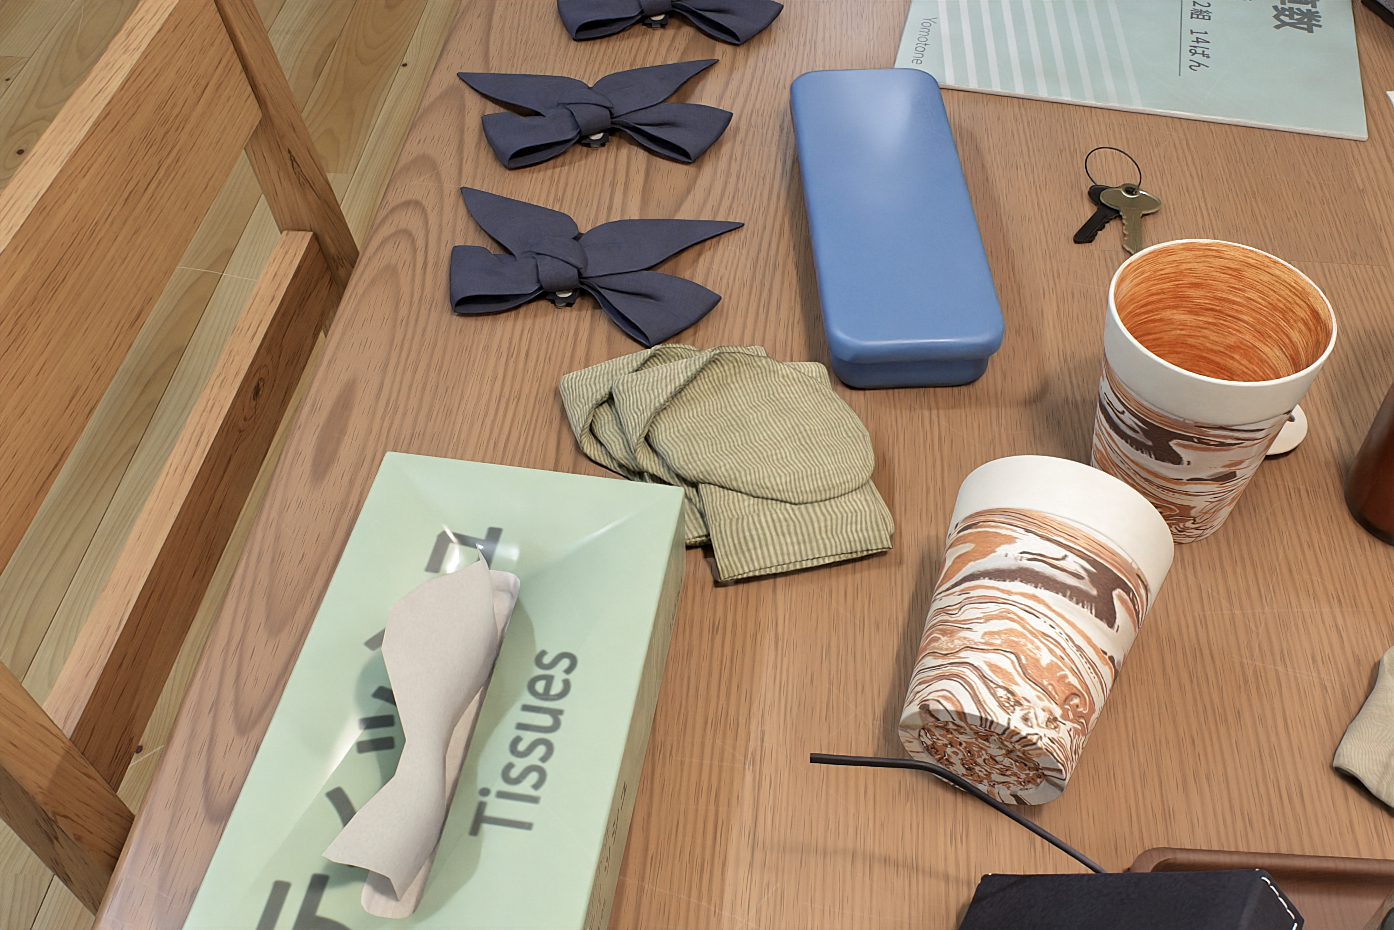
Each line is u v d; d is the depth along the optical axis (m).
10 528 0.585
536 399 0.637
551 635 0.489
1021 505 0.497
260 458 0.787
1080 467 0.500
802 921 0.472
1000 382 0.642
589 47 0.830
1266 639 0.547
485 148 0.764
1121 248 0.704
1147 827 0.494
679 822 0.497
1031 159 0.754
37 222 0.604
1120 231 0.713
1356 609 0.556
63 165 0.622
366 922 0.421
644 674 0.486
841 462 0.583
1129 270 0.544
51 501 1.532
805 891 0.480
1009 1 0.853
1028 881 0.446
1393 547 0.577
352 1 2.217
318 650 0.486
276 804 0.447
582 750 0.459
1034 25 0.835
